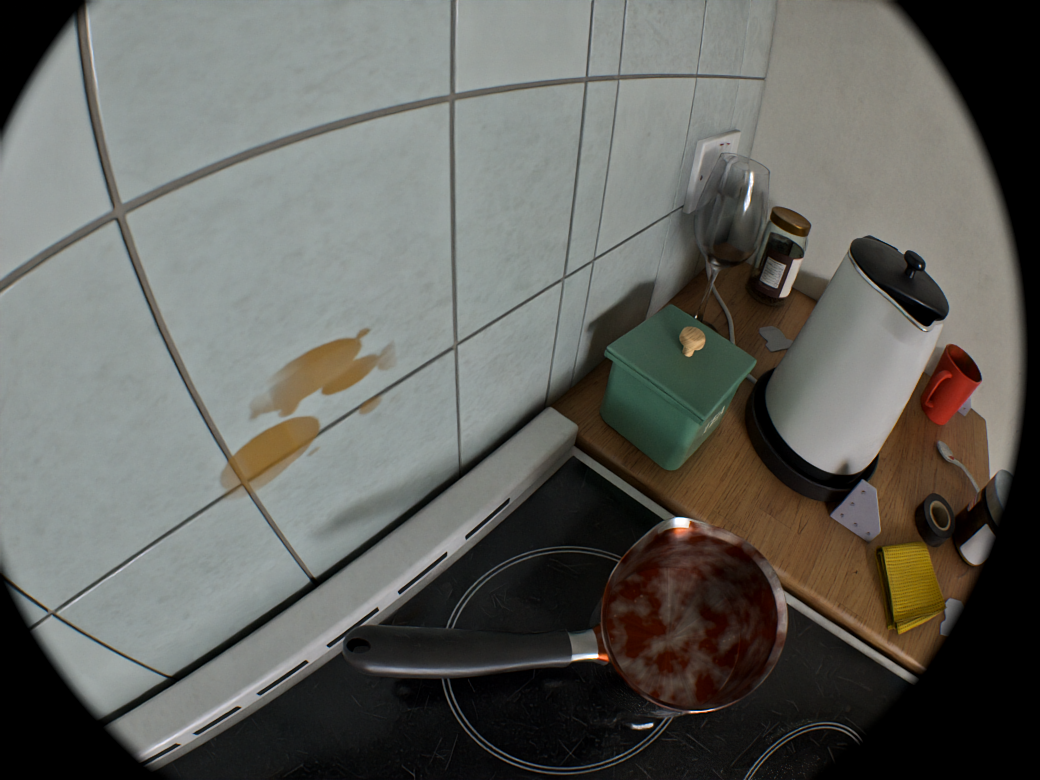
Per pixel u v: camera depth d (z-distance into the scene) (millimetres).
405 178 208
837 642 271
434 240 243
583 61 250
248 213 159
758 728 231
